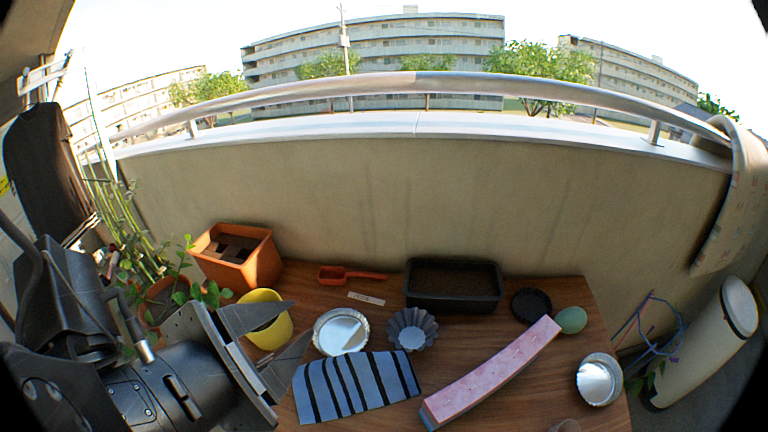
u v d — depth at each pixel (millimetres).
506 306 466
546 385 290
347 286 563
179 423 58
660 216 369
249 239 587
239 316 151
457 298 436
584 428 186
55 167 397
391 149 452
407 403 316
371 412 305
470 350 392
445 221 507
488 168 430
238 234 605
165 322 123
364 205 527
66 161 455
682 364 300
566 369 303
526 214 459
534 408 260
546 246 487
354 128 462
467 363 369
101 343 53
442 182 464
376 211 529
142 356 73
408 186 483
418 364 381
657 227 384
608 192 389
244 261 514
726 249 239
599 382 249
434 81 423
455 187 464
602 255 465
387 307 504
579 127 435
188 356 97
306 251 645
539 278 514
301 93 483
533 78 385
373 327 461
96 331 53
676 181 316
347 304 516
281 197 566
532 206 447
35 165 279
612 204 398
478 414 279
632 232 413
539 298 463
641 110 326
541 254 501
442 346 409
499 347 385
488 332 419
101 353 51
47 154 343
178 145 565
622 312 557
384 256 593
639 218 391
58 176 417
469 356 381
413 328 451
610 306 550
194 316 116
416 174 467
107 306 75
